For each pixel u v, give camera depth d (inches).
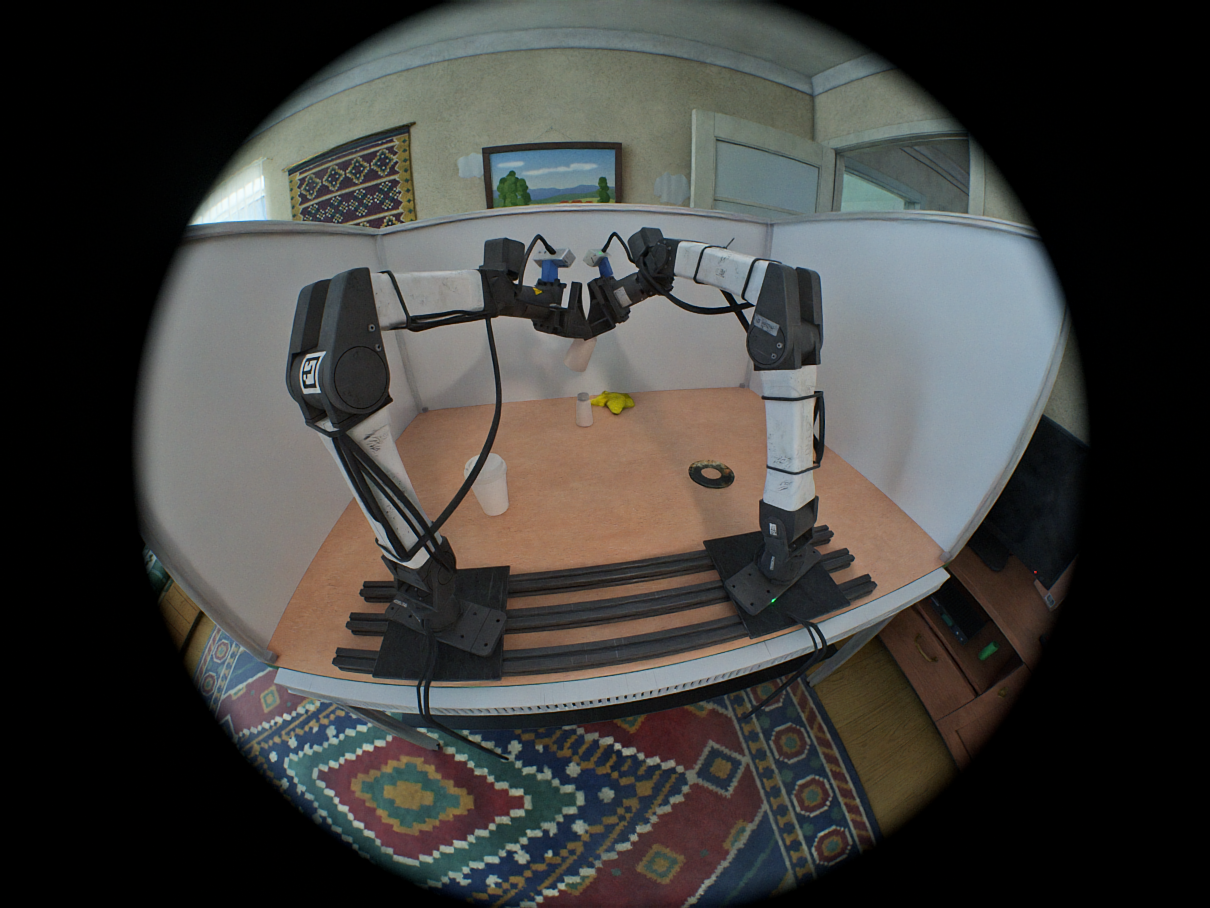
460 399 46.24
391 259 33.90
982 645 23.65
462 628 15.85
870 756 24.90
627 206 35.03
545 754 30.51
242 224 11.56
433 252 34.69
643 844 21.07
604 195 53.77
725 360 49.41
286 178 36.75
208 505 11.48
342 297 7.62
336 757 24.48
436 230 33.29
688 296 43.07
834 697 33.50
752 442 36.34
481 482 23.51
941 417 20.28
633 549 23.23
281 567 17.17
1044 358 10.36
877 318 25.53
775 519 16.48
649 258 19.17
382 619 16.39
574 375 47.17
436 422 42.48
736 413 43.23
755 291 13.91
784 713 32.99
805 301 13.55
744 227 38.38
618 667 15.80
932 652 27.63
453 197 49.84
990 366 15.08
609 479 30.72
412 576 13.60
